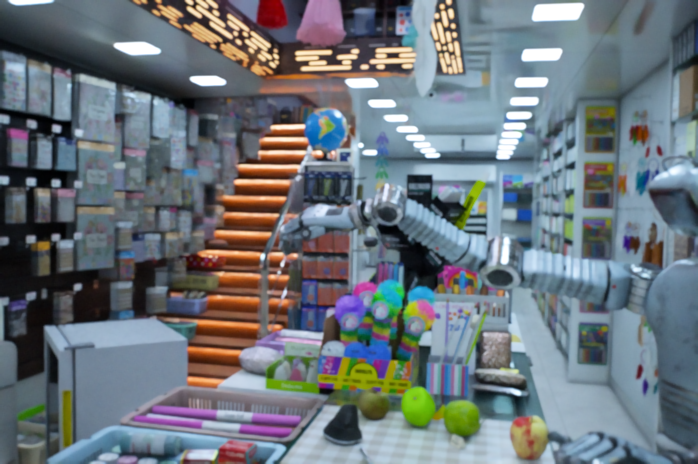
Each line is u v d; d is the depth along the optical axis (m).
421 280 2.529
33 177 3.584
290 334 2.185
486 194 8.862
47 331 2.448
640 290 1.314
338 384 1.688
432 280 2.594
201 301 4.917
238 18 3.510
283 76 4.288
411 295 1.796
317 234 1.394
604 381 4.911
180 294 5.182
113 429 1.402
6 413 2.153
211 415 1.535
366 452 1.218
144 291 4.824
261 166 6.580
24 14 2.929
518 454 1.227
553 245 6.978
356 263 7.288
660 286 1.235
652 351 3.707
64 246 3.634
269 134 7.227
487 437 1.346
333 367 1.689
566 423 4.007
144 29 3.175
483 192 8.870
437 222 1.369
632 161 4.365
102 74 4.207
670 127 3.078
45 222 3.719
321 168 4.234
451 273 2.212
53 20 3.027
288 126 7.154
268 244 4.464
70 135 3.899
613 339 4.820
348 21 8.531
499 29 3.051
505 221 11.140
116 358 2.233
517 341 2.332
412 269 2.463
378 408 1.431
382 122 6.591
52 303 3.776
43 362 3.706
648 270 1.320
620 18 2.814
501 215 11.152
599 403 4.432
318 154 6.664
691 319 1.144
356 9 8.421
